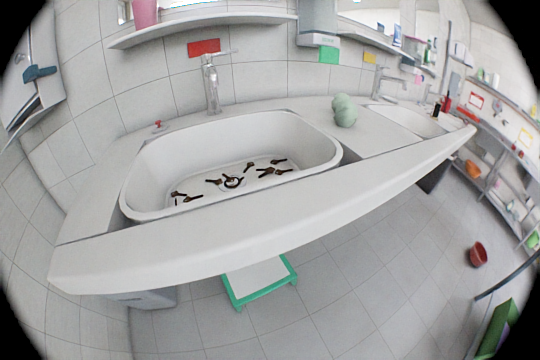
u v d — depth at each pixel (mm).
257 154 517
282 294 810
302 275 890
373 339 530
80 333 207
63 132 286
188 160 442
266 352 562
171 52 349
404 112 641
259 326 674
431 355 295
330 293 788
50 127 239
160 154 379
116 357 299
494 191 898
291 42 451
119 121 396
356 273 857
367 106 540
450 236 883
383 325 576
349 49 518
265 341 609
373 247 974
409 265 816
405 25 459
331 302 747
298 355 540
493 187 892
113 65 283
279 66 499
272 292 821
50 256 256
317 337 606
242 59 445
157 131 387
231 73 464
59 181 353
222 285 851
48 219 303
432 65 701
